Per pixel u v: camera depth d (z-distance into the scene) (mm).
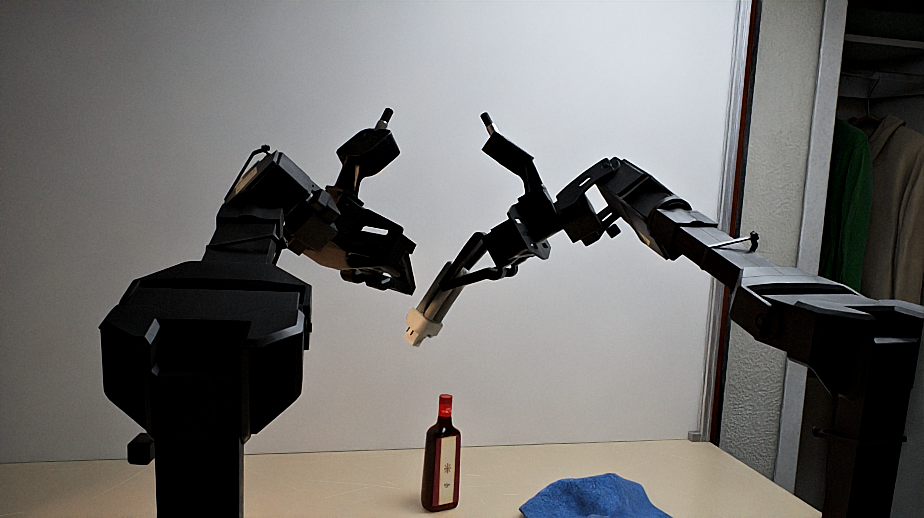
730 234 1844
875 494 562
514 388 1562
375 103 1426
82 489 1271
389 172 1448
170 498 413
